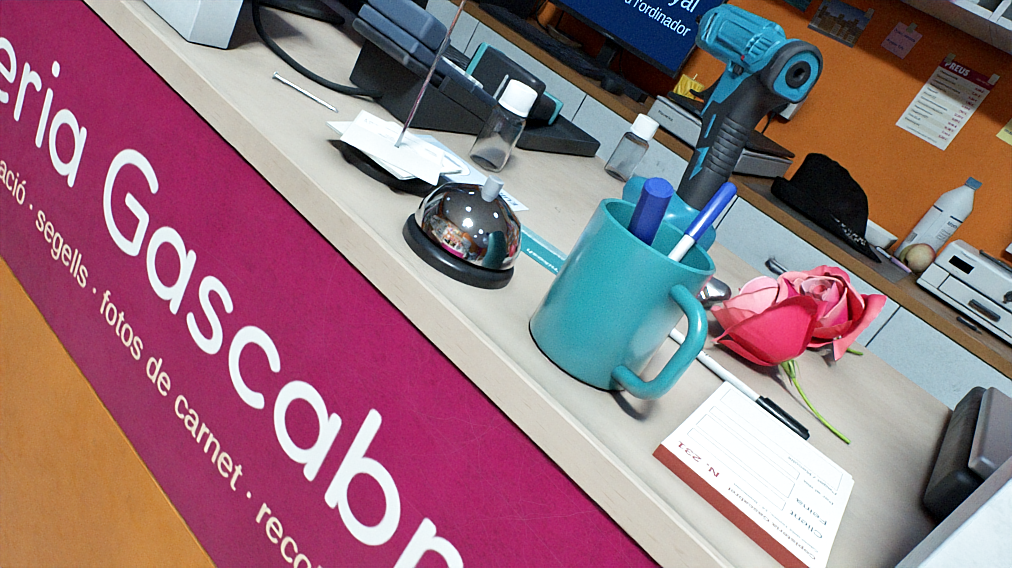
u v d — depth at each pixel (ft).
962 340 5.281
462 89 2.493
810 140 7.514
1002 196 6.641
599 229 1.461
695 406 1.700
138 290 2.220
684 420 1.614
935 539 1.175
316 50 2.665
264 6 2.829
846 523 1.575
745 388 1.865
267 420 1.920
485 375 1.489
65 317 2.492
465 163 2.387
